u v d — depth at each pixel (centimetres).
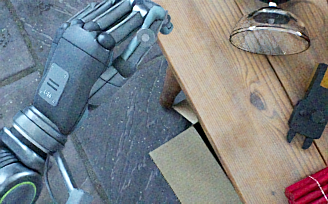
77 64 50.9
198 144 123.2
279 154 75.3
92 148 146.9
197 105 75.6
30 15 152.9
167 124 150.5
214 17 78.6
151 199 145.7
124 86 151.4
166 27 56.1
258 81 77.2
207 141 149.9
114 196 144.8
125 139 148.3
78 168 145.3
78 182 144.6
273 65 78.0
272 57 78.2
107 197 144.8
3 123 145.7
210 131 75.0
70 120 52.2
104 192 145.0
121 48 153.6
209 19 78.4
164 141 149.4
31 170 51.5
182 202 114.0
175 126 150.6
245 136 75.3
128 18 51.7
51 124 52.1
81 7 155.0
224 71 77.0
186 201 114.6
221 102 76.0
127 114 149.8
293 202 71.4
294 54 78.7
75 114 52.0
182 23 77.9
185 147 120.9
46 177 51.6
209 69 76.8
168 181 114.5
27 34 151.9
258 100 76.6
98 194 144.5
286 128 76.2
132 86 151.7
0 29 151.3
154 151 116.1
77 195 48.9
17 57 150.0
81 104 51.8
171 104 143.7
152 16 50.2
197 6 78.7
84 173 145.2
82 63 50.6
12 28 151.7
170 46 77.0
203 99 75.8
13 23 152.1
